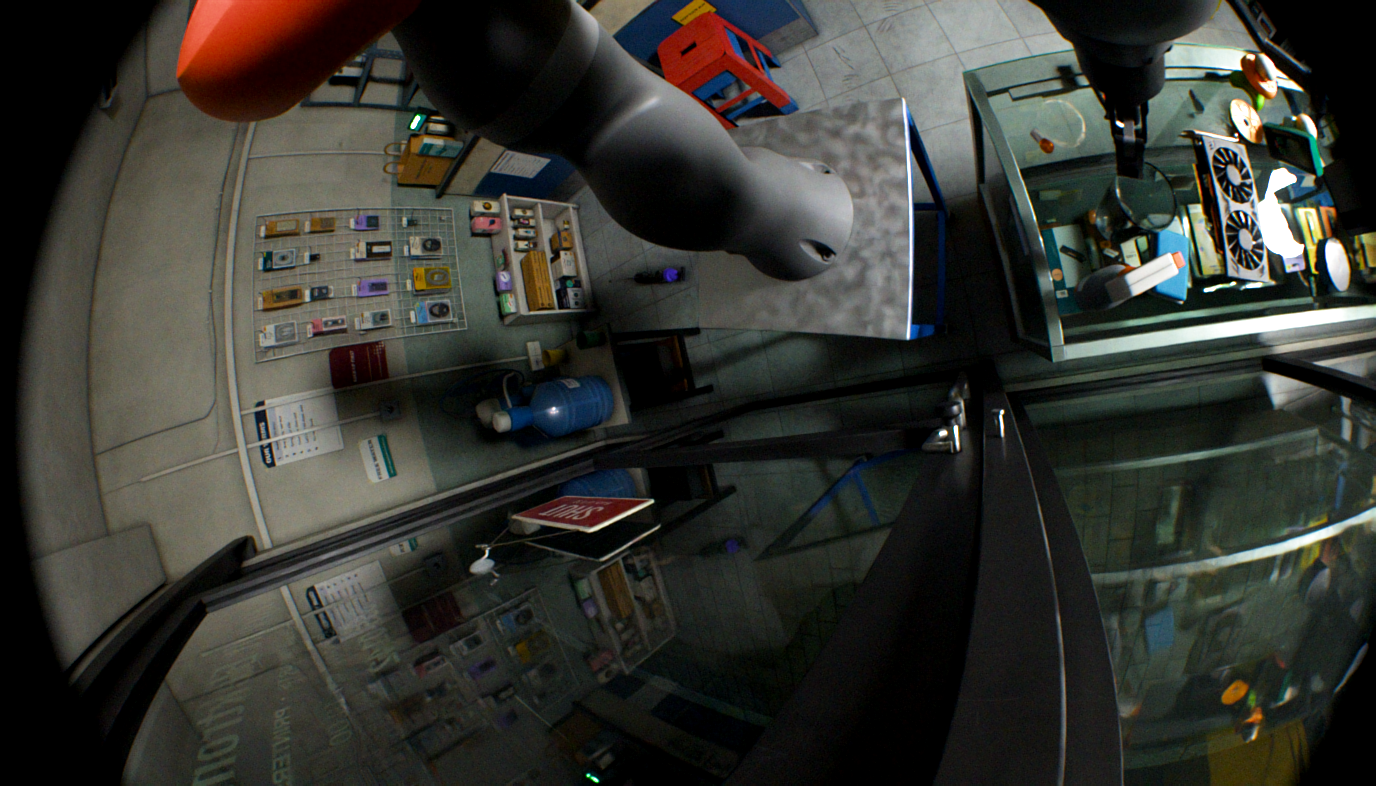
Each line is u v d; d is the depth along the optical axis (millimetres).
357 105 1330
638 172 358
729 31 1141
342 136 1321
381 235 1591
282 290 1150
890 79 1196
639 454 1044
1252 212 172
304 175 1192
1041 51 795
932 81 1105
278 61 62
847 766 113
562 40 191
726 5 1071
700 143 352
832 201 599
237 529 956
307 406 1300
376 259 1579
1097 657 179
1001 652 128
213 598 352
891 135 558
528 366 2284
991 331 1261
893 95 1215
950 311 1338
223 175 797
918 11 1006
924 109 1167
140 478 546
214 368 915
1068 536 334
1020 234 560
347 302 1466
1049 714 88
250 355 1070
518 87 200
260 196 1011
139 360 552
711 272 841
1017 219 543
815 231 603
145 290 539
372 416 1554
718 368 2027
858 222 638
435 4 132
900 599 211
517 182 2047
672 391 1972
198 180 673
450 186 1814
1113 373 929
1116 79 116
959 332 1335
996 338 1255
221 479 923
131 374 514
